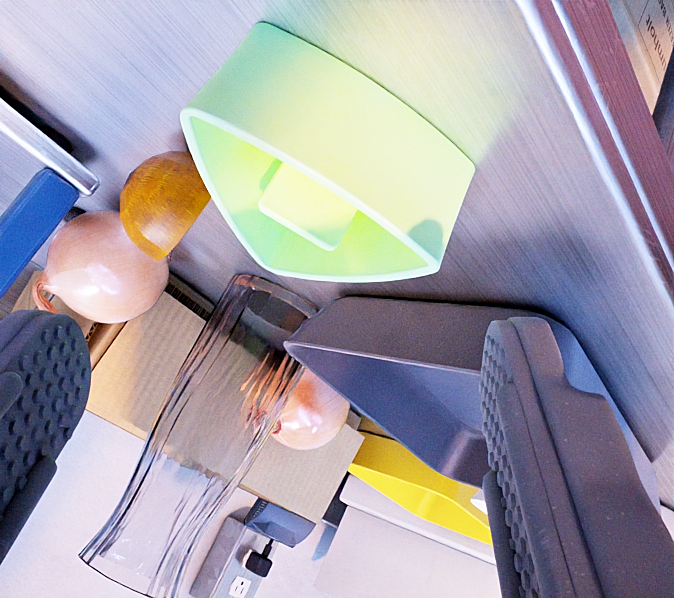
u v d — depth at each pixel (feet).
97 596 2.546
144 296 1.276
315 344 1.085
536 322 0.371
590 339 0.927
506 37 0.526
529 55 0.532
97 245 1.206
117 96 0.911
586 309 0.857
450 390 1.396
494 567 2.622
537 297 0.887
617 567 0.226
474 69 0.572
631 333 0.860
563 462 0.273
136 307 1.283
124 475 2.620
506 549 0.318
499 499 0.346
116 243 1.219
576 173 0.632
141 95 0.878
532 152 0.634
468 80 0.586
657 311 0.785
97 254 1.202
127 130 0.994
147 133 0.973
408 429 1.495
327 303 1.290
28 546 2.349
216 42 0.701
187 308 1.564
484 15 0.516
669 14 2.284
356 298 1.154
